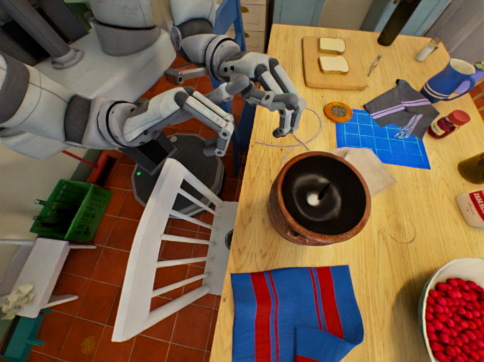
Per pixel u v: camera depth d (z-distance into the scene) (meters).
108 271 1.097
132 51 0.436
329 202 0.249
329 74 0.623
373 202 0.453
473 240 0.407
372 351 0.332
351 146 0.521
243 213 0.452
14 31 0.387
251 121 0.970
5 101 0.148
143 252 0.333
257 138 0.543
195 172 1.071
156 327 0.973
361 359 0.328
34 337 0.950
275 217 0.285
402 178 0.478
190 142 1.160
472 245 0.402
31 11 0.342
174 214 0.444
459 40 1.373
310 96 0.610
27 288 0.825
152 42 0.453
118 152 1.462
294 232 0.257
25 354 0.908
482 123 0.548
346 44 0.697
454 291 0.331
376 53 0.704
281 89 0.209
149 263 0.353
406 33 1.461
